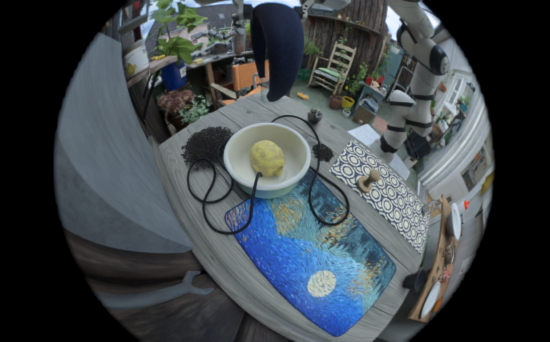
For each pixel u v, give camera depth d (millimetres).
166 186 245
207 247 222
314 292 188
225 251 234
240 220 272
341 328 118
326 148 402
